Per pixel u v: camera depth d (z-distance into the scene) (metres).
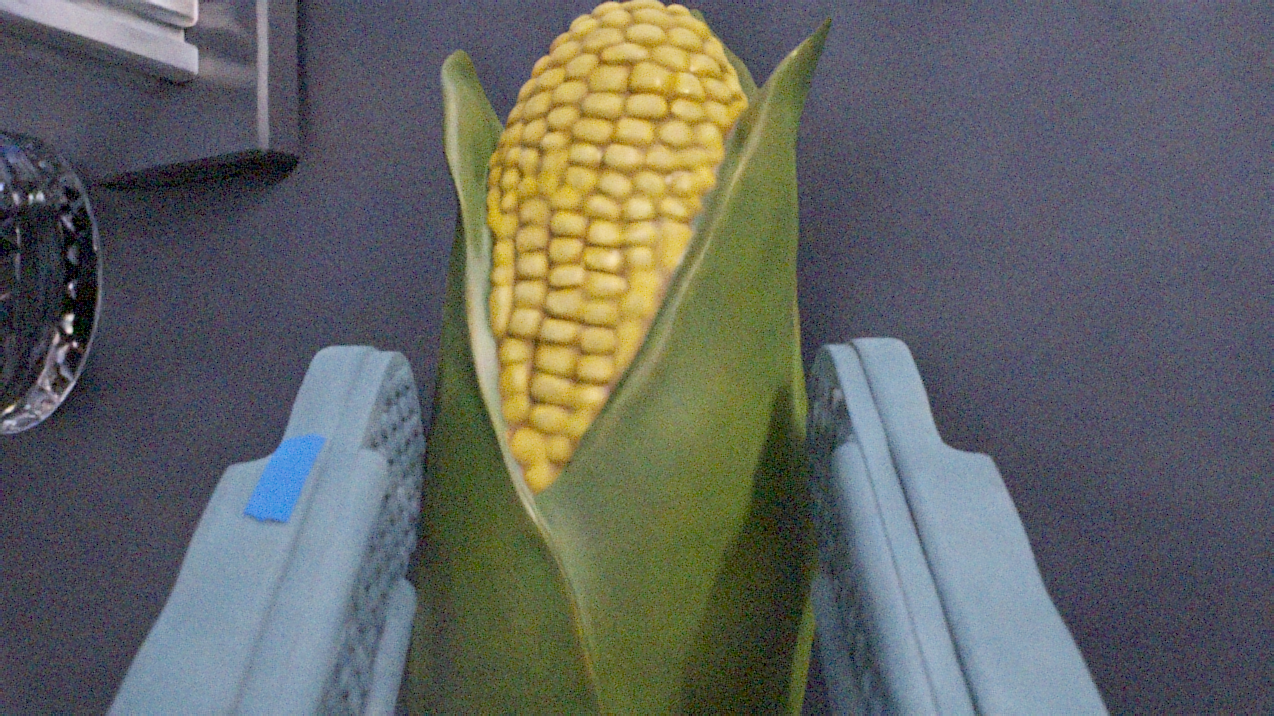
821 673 0.166
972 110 0.155
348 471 0.104
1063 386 0.149
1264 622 0.138
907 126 0.160
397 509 0.122
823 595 0.118
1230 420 0.140
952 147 0.157
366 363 0.121
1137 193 0.145
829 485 0.119
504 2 0.194
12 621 0.262
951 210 0.157
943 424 0.157
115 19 0.197
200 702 0.080
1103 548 0.147
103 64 0.207
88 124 0.231
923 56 0.159
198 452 0.231
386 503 0.119
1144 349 0.145
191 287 0.232
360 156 0.210
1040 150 0.151
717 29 0.174
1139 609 0.145
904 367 0.117
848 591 0.112
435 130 0.201
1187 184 0.142
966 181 0.156
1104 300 0.147
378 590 0.112
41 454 0.257
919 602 0.088
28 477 0.259
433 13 0.202
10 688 0.263
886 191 0.161
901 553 0.093
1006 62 0.153
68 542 0.252
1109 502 0.147
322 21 0.215
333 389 0.115
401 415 0.126
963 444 0.156
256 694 0.082
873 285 0.162
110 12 0.200
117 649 0.243
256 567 0.092
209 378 0.229
